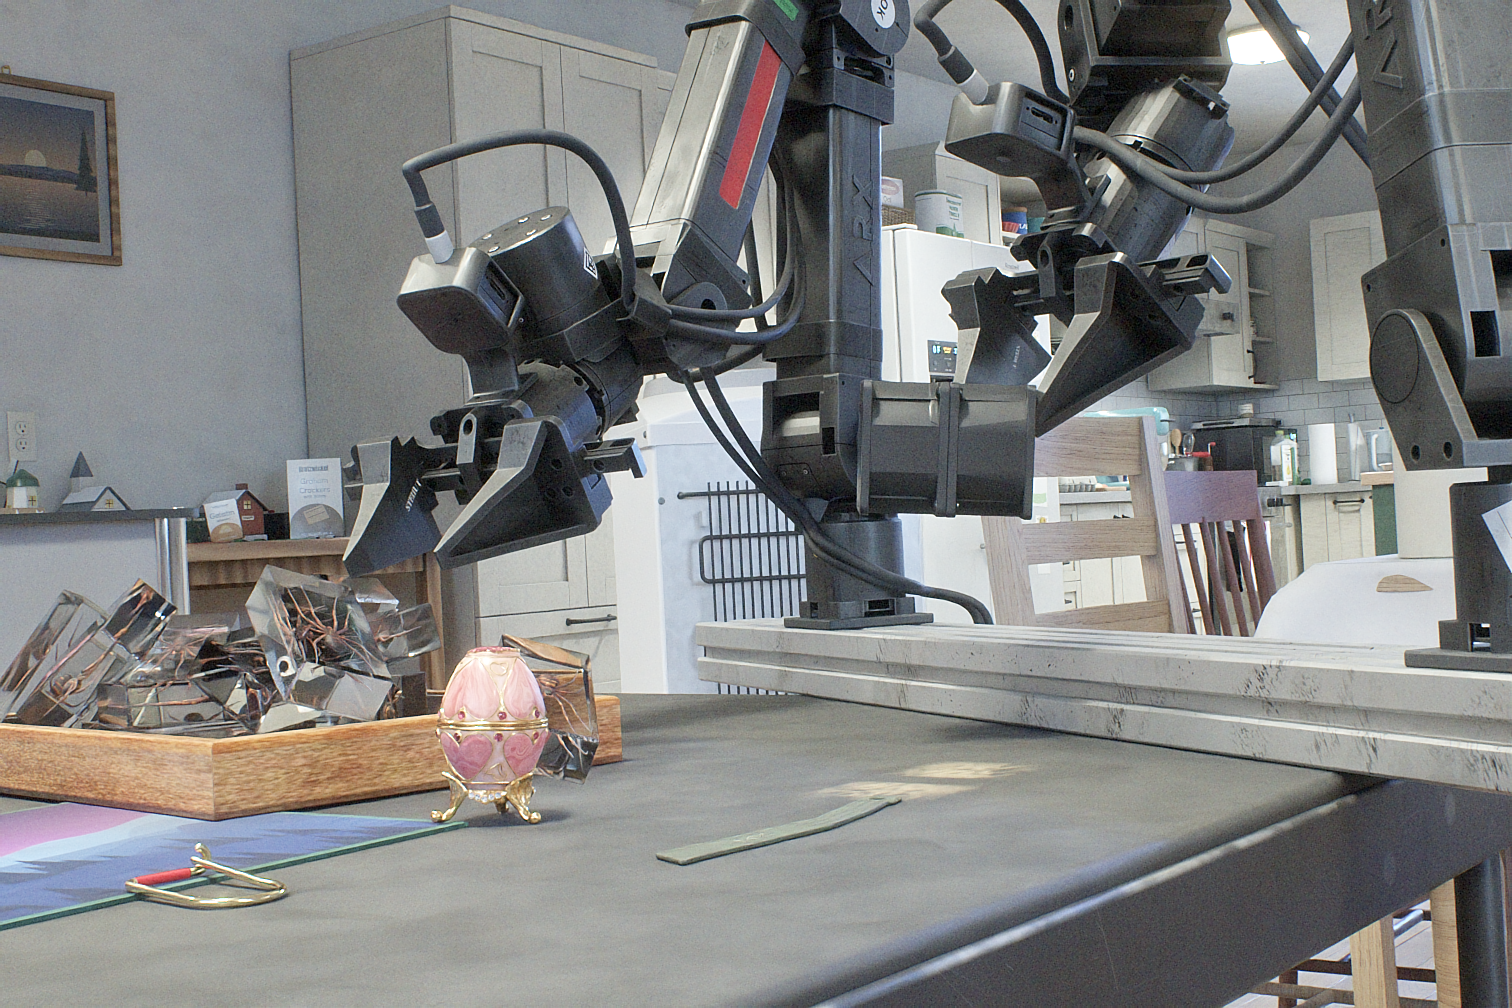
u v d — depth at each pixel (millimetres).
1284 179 824
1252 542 3026
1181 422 9522
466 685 698
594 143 5201
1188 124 936
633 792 772
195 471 4836
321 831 697
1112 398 8931
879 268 1187
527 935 500
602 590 5120
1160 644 878
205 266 4893
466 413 955
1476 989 920
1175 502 2776
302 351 5129
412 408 4880
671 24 6462
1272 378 9672
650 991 431
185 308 4837
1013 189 7871
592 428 987
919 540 2113
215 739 747
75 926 546
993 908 514
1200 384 9068
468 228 4791
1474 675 655
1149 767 766
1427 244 680
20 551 1832
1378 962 2004
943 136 7843
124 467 4671
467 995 437
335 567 4457
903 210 6507
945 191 6765
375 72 4939
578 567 5049
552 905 540
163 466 4761
